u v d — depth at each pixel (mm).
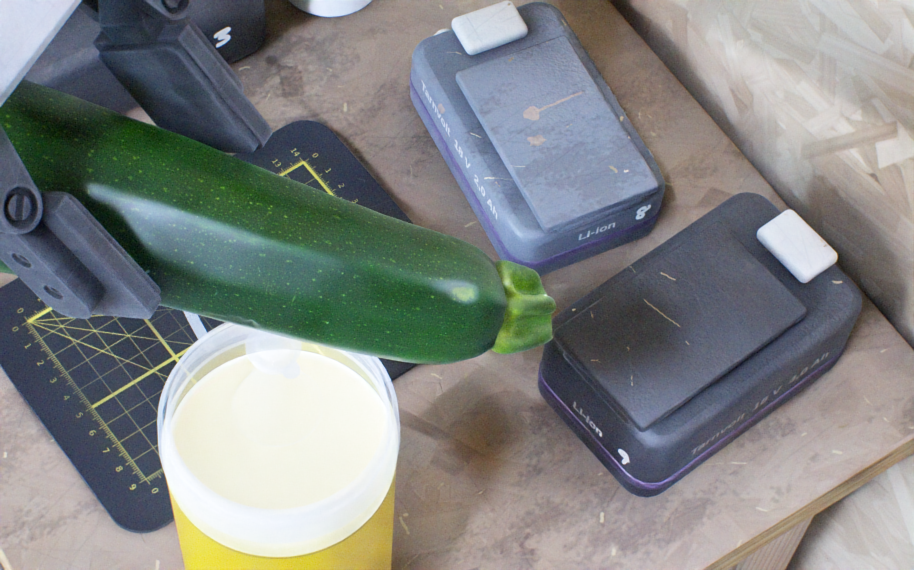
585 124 801
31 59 403
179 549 742
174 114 476
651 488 751
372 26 879
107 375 776
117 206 456
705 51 854
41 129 458
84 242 431
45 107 463
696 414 727
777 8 785
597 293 752
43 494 751
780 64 804
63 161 456
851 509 947
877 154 773
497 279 479
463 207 831
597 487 765
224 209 459
